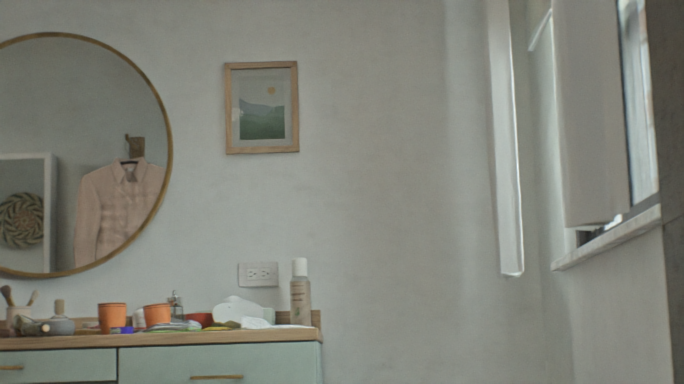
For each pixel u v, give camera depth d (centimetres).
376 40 341.1
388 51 340.5
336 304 328.3
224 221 332.4
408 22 342.0
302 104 338.0
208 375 279.6
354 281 329.4
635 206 231.9
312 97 338.3
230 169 334.9
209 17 342.5
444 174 334.4
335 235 331.6
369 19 342.2
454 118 337.1
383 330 327.1
